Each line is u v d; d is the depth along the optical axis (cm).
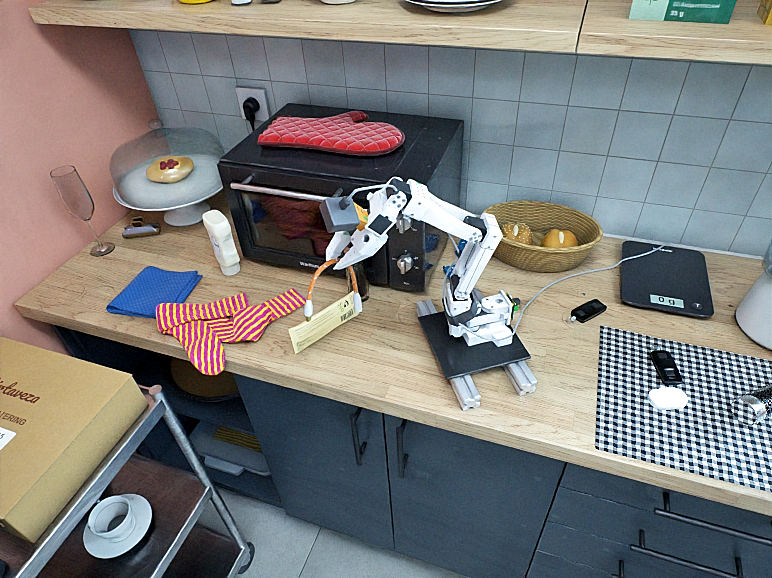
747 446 79.8
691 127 101.3
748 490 74.7
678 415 84.6
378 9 89.1
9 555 79.4
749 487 75.0
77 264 123.4
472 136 117.6
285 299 109.5
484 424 85.1
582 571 114.4
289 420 114.2
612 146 108.7
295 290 111.5
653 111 101.7
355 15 86.8
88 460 87.9
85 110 123.8
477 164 121.7
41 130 114.3
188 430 174.7
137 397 96.4
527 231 115.9
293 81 123.7
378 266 106.8
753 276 109.3
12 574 77.3
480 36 79.1
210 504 172.3
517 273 113.5
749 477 76.1
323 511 141.7
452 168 110.7
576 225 117.5
